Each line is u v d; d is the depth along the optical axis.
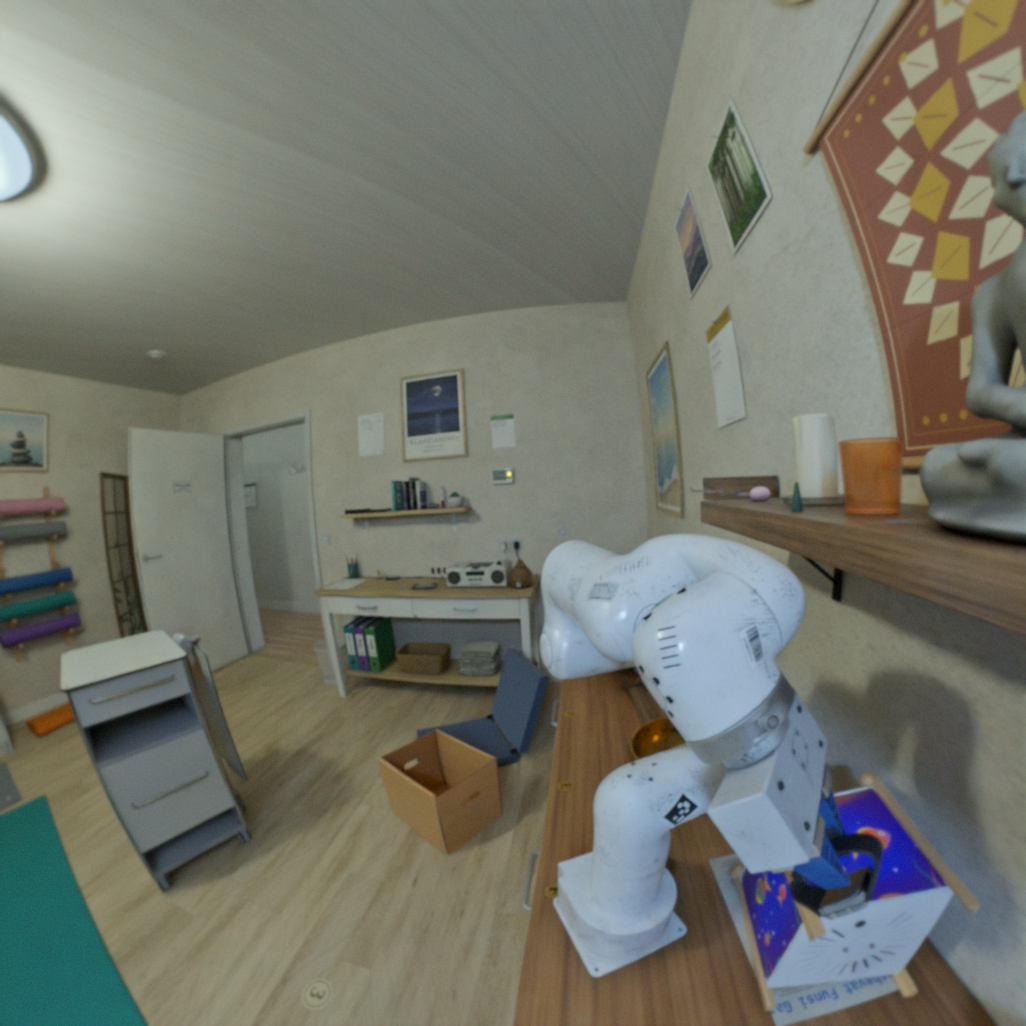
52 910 0.483
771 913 0.232
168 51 0.394
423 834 1.223
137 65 0.392
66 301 1.092
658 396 1.825
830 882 0.143
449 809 1.166
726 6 0.351
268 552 4.569
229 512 3.018
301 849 1.072
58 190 0.586
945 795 0.217
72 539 1.908
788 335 0.597
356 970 0.617
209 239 1.156
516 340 2.545
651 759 0.318
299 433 4.378
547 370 2.530
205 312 1.752
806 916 0.174
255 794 1.341
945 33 0.114
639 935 0.255
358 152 0.943
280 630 3.811
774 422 0.722
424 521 2.725
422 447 2.681
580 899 0.313
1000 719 0.179
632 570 0.309
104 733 0.793
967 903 0.124
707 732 0.194
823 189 0.359
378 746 1.902
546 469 2.577
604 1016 0.200
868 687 0.397
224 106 0.592
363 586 2.488
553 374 2.526
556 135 0.961
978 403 0.151
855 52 0.200
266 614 4.380
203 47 0.418
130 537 2.252
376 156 0.983
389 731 2.065
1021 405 0.107
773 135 0.414
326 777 1.575
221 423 2.981
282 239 1.339
